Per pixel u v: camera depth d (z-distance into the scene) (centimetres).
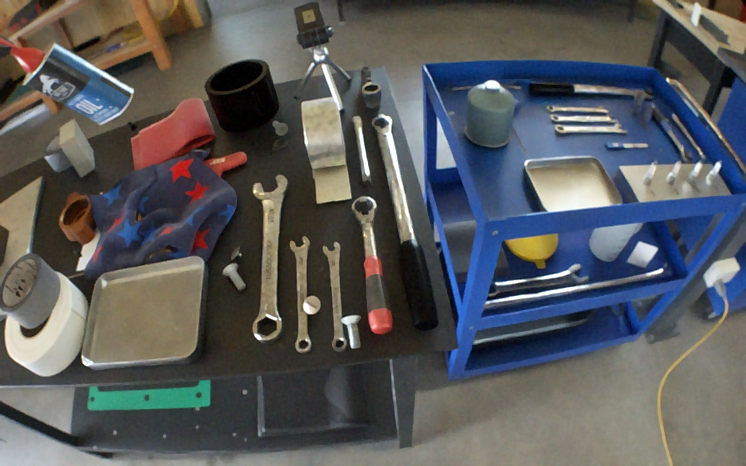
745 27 98.0
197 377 50.9
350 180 64.1
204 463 131.8
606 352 131.7
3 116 273.7
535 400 128.3
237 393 120.8
